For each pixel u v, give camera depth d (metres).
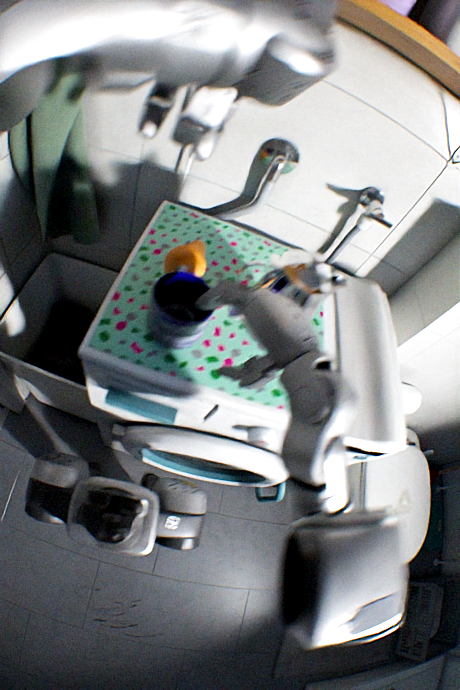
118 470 1.055
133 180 0.651
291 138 0.503
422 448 1.249
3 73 0.054
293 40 0.086
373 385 0.518
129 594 0.807
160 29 0.066
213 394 0.423
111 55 0.070
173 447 0.571
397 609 0.094
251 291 0.303
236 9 0.071
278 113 0.468
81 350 0.399
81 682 0.536
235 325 0.495
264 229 0.697
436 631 0.815
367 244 0.654
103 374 0.436
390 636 0.838
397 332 0.692
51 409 1.093
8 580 0.690
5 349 0.770
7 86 0.061
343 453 0.233
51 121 0.408
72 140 0.504
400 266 0.675
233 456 0.561
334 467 0.227
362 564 0.102
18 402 0.995
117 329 0.430
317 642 0.078
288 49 0.089
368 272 0.720
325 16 0.096
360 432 0.454
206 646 0.747
